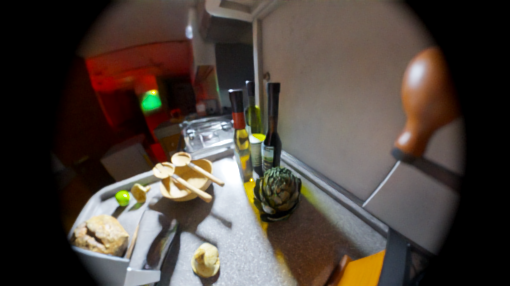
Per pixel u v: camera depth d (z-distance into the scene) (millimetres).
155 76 2169
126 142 914
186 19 677
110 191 243
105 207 203
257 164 402
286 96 342
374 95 146
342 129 225
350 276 92
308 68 241
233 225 221
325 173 303
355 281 76
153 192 290
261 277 134
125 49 728
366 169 197
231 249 176
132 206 232
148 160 974
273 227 214
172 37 911
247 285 123
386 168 158
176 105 5029
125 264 54
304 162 368
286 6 197
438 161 69
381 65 116
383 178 166
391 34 80
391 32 79
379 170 172
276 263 153
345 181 251
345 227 190
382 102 138
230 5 223
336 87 204
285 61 291
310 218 224
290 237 193
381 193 160
